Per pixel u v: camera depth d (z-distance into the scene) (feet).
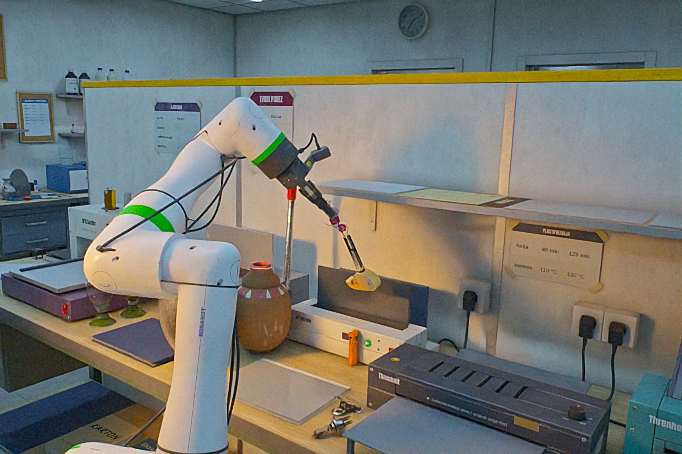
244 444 8.086
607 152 4.812
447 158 5.679
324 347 5.632
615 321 4.801
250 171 7.287
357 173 6.339
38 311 6.556
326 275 6.794
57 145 16.318
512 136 5.261
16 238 13.638
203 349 3.298
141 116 8.486
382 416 4.061
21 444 7.872
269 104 6.949
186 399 3.273
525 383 4.219
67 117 16.442
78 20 16.330
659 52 13.190
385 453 3.626
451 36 16.096
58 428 8.291
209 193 7.824
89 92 9.202
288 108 6.781
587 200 4.956
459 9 15.856
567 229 5.073
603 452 3.971
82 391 9.398
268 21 19.962
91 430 8.038
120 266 3.389
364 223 6.372
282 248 7.156
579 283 5.074
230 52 20.919
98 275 3.436
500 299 5.546
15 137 15.389
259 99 7.035
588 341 5.108
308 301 6.078
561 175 5.057
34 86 15.607
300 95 6.667
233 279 3.409
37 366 7.421
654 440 3.651
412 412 4.128
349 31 18.060
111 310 6.655
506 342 5.568
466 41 15.859
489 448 3.702
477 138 5.468
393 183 5.978
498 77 5.262
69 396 9.223
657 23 13.138
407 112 5.873
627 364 4.940
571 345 5.202
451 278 5.827
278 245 7.190
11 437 8.032
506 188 5.359
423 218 5.926
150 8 18.098
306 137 6.697
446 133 5.650
